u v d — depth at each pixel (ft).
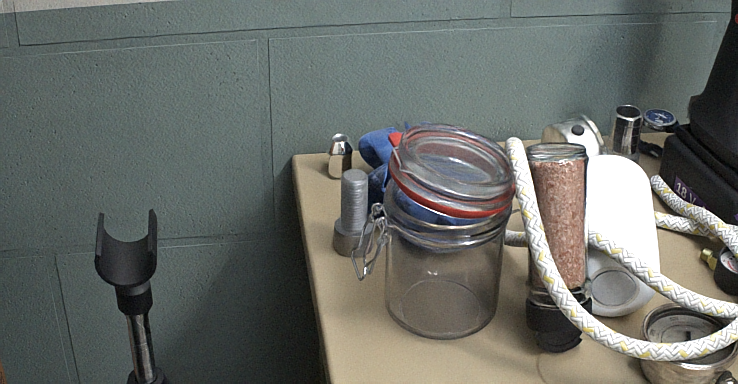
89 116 2.979
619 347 2.245
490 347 2.467
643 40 3.099
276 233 3.294
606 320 2.547
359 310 2.569
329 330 2.508
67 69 2.889
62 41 2.841
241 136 3.088
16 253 3.197
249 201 3.215
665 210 2.927
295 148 3.136
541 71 3.110
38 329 3.369
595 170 2.679
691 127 2.899
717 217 2.729
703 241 2.812
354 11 2.921
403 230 2.340
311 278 2.703
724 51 2.742
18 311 3.318
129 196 3.144
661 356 2.251
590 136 2.849
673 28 3.090
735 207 2.721
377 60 3.015
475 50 3.041
